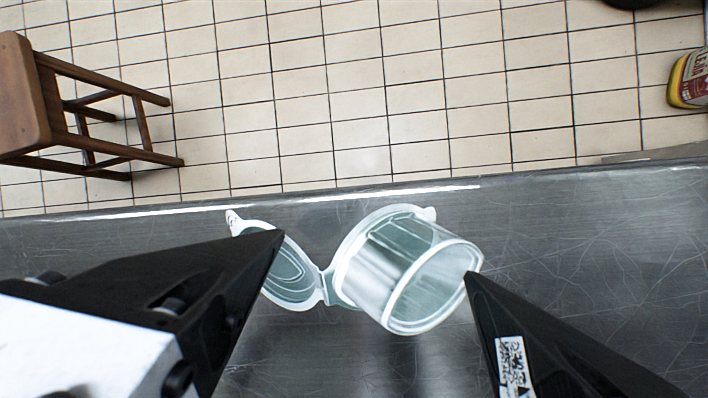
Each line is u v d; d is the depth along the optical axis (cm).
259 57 108.0
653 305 19.0
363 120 104.6
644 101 94.6
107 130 115.7
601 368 5.9
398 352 20.9
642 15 93.7
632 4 90.5
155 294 5.2
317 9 105.0
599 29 95.3
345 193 21.0
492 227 19.9
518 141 99.2
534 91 98.1
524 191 19.6
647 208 18.8
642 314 19.1
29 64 64.0
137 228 22.8
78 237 23.4
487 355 8.2
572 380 5.4
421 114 102.4
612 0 92.3
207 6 109.5
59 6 116.1
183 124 112.1
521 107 98.7
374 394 21.2
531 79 98.1
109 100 115.2
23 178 120.7
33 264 24.0
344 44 104.4
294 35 106.3
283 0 106.3
